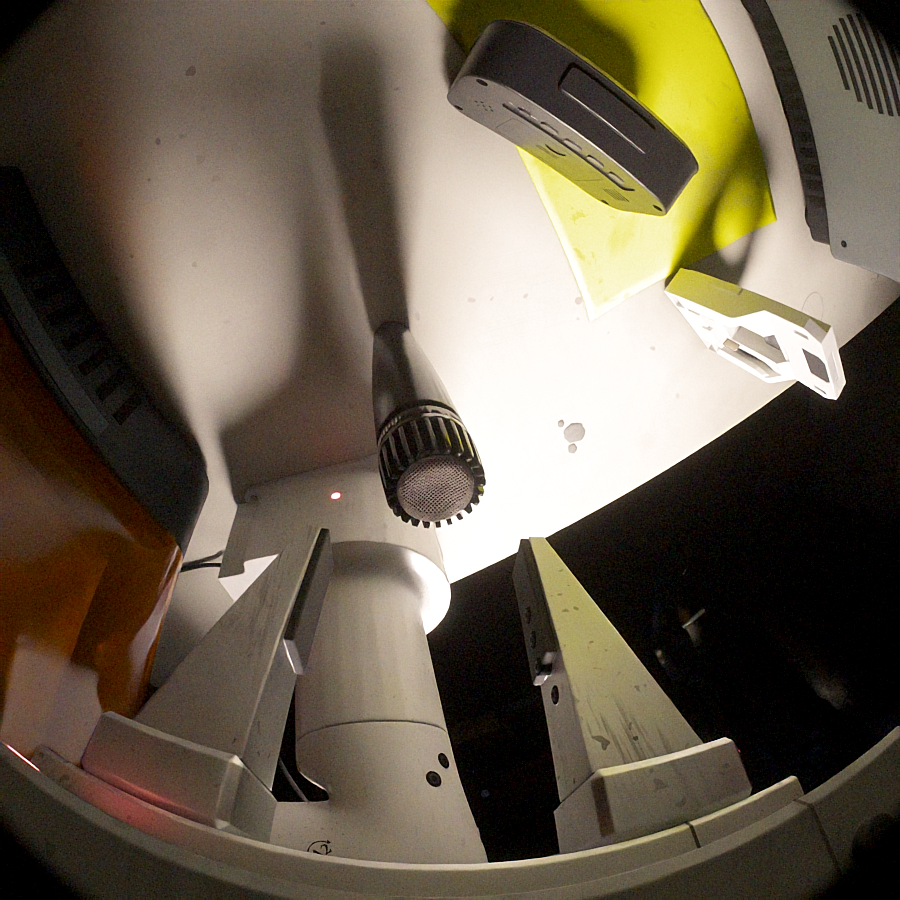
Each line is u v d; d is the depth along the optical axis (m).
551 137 0.161
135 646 0.350
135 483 0.184
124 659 0.359
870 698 0.352
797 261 0.278
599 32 0.166
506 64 0.122
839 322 0.327
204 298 0.213
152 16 0.107
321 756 0.142
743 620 0.716
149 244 0.187
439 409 0.134
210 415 0.249
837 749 1.384
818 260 0.281
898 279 0.172
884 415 0.911
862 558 0.599
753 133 0.210
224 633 0.060
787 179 0.234
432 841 0.109
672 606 0.957
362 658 0.184
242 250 0.205
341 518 0.243
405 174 0.204
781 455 1.327
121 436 0.186
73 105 0.120
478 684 1.926
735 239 0.256
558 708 0.060
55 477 0.157
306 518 0.246
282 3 0.130
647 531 1.355
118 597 0.205
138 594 0.312
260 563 0.223
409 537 0.249
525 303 0.258
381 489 0.277
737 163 0.223
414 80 0.175
